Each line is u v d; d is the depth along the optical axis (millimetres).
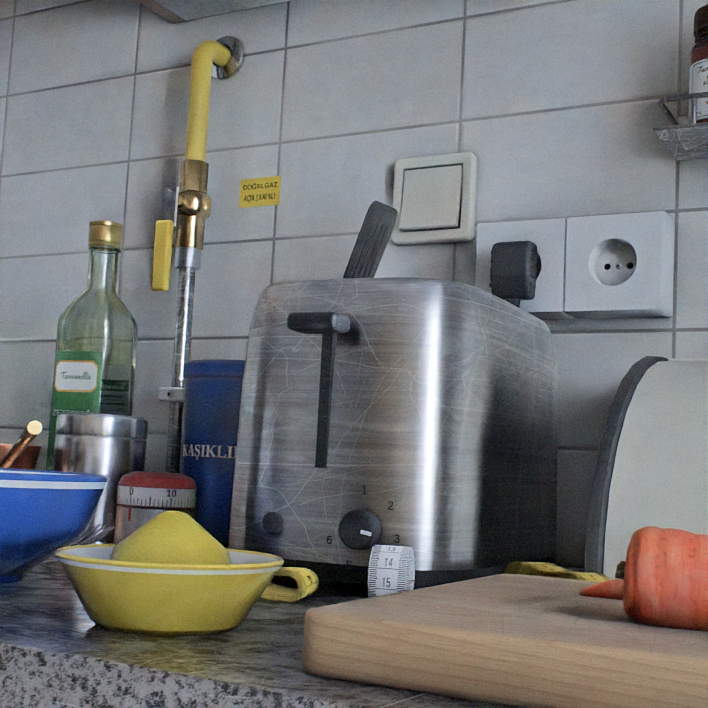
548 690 335
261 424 670
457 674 349
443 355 638
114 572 431
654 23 927
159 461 1132
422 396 631
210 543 468
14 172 1287
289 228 1086
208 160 1146
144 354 1158
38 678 396
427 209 998
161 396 1072
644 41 929
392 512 624
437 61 1026
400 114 1039
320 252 1065
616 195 926
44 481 563
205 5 1138
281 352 670
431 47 1030
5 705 403
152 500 831
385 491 626
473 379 653
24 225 1269
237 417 932
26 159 1280
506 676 342
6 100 1308
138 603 436
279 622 500
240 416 693
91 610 451
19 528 561
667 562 376
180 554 453
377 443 632
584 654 332
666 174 907
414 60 1038
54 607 510
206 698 360
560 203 949
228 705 355
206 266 1131
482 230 933
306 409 655
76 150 1242
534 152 967
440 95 1020
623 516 674
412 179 1013
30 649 400
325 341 652
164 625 440
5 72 1315
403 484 624
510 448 701
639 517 669
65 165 1248
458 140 1005
